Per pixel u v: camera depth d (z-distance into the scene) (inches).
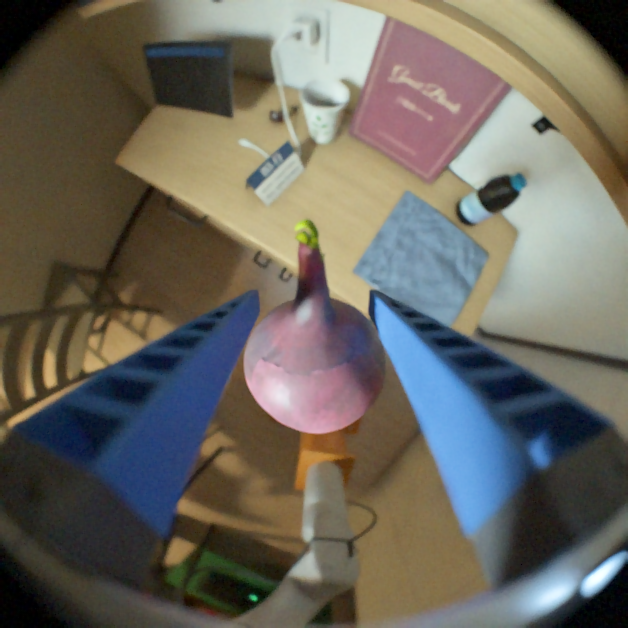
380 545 32.28
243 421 49.78
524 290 22.23
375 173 15.54
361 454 49.33
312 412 3.72
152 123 15.76
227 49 8.90
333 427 4.00
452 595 14.65
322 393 3.63
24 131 12.58
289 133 15.55
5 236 18.42
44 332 21.23
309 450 21.62
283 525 51.53
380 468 49.43
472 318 15.91
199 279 48.25
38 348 20.67
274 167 13.91
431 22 2.74
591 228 9.02
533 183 10.69
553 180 9.14
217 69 10.41
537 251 15.71
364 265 15.91
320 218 15.91
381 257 15.78
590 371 18.02
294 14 7.75
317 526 13.02
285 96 15.30
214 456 46.31
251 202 15.99
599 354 17.10
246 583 44.15
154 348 2.14
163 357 2.06
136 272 48.72
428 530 26.97
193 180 16.02
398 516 34.85
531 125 7.27
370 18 6.71
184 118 15.66
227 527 52.40
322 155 15.59
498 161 11.52
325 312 3.72
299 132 15.51
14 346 16.02
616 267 8.83
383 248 15.78
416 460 42.36
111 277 46.71
